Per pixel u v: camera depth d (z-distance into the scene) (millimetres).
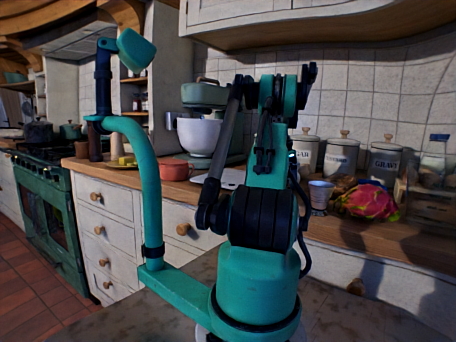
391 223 490
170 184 729
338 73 940
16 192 1864
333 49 927
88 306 1353
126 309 382
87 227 1137
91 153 1006
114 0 954
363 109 916
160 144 1213
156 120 1167
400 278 448
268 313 239
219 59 1220
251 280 232
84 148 1062
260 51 1107
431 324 439
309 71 340
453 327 427
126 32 386
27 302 1338
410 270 436
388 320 359
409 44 786
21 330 1187
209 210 231
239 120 1098
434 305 429
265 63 1096
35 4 1254
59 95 1881
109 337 320
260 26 830
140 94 1299
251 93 354
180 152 1342
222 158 262
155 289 336
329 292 439
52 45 1457
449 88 757
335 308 395
